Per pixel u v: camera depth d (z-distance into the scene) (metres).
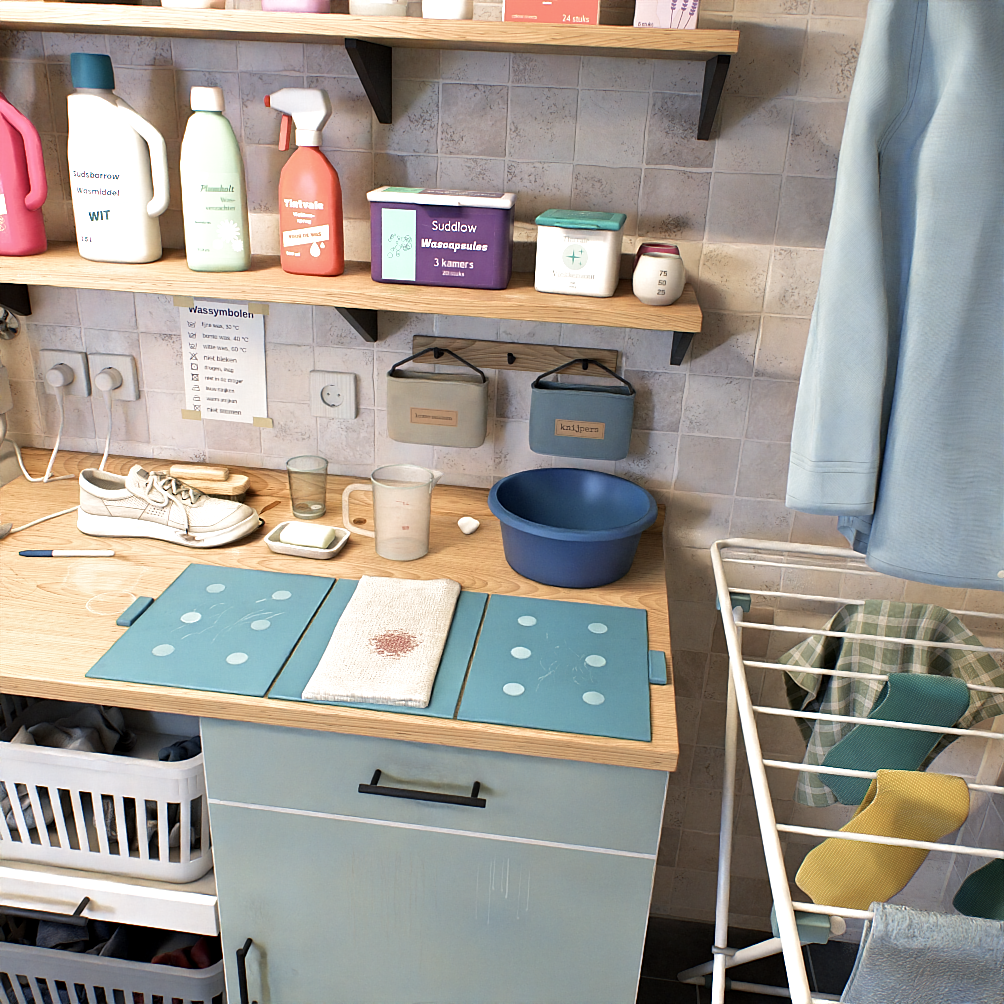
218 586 1.377
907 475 1.039
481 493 1.648
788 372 1.511
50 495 1.663
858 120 0.904
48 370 1.631
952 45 0.881
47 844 1.381
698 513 1.626
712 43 1.121
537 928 1.270
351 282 1.351
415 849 1.242
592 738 1.098
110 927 1.723
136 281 1.328
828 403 1.021
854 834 0.924
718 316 1.491
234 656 1.210
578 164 1.429
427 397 1.527
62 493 1.673
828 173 1.389
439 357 1.519
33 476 1.738
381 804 1.219
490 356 1.549
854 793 1.251
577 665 1.229
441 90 1.412
